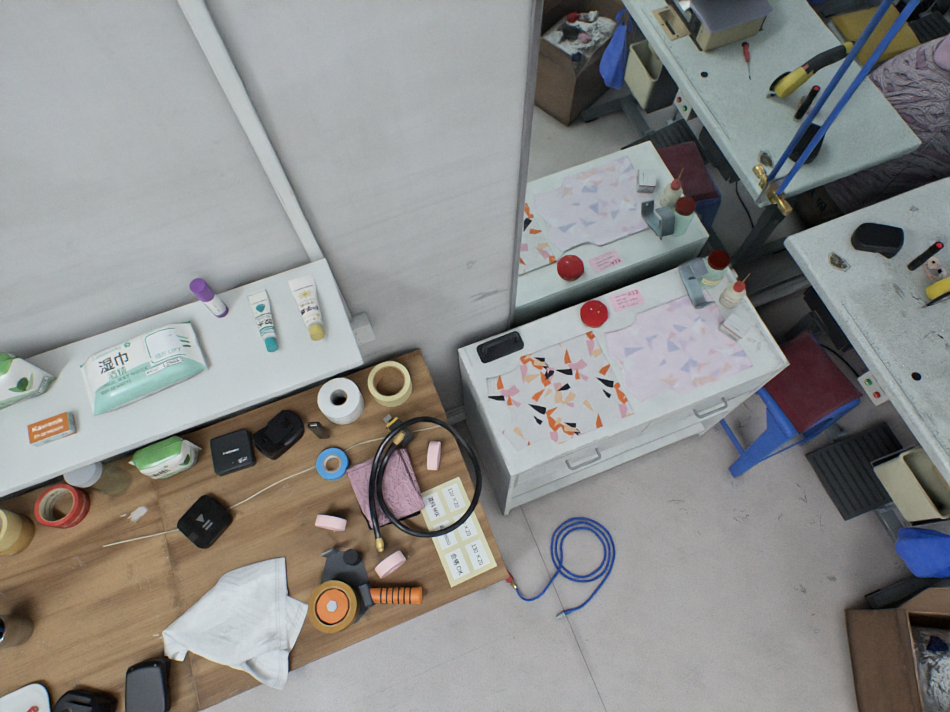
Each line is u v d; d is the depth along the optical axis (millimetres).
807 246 1826
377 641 2155
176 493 1548
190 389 1073
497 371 1718
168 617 1446
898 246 1752
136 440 1041
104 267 995
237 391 1070
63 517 1531
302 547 1497
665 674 2108
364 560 1485
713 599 2191
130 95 757
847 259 1808
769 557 2239
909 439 2388
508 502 2033
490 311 1691
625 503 2313
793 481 2335
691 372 1708
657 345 1737
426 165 1067
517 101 1015
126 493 1550
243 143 881
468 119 1008
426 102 942
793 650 2131
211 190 936
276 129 881
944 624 2151
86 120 764
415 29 824
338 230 1133
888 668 1917
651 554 2247
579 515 2299
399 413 1615
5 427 1053
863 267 1798
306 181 993
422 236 1251
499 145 1094
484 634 2158
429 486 1546
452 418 2356
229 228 1022
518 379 1705
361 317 1425
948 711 1842
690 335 1748
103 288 1036
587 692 2091
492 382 1702
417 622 2175
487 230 1324
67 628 1441
